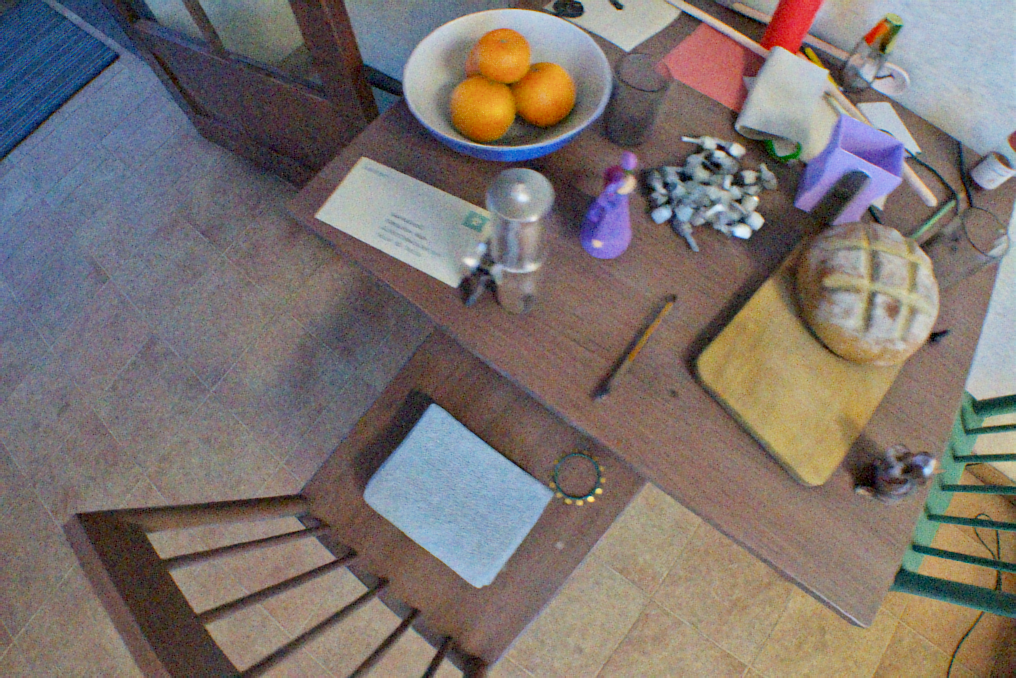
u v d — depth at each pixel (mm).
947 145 606
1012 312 753
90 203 1539
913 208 568
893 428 473
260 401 1275
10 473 1211
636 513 1158
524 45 503
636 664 1037
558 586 700
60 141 1661
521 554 718
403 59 1432
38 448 1237
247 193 1511
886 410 480
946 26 526
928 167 588
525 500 706
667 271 542
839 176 495
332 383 1288
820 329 470
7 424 1263
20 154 1653
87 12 1959
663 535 1138
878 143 488
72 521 339
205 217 1487
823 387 474
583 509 738
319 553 1142
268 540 577
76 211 1530
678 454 475
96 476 1208
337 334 1334
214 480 1204
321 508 746
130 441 1242
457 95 531
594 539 722
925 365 495
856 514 445
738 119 602
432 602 696
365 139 618
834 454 450
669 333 517
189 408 1272
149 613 333
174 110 1672
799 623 1046
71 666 1034
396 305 1358
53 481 1203
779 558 436
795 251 528
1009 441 973
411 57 552
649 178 568
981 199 573
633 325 521
